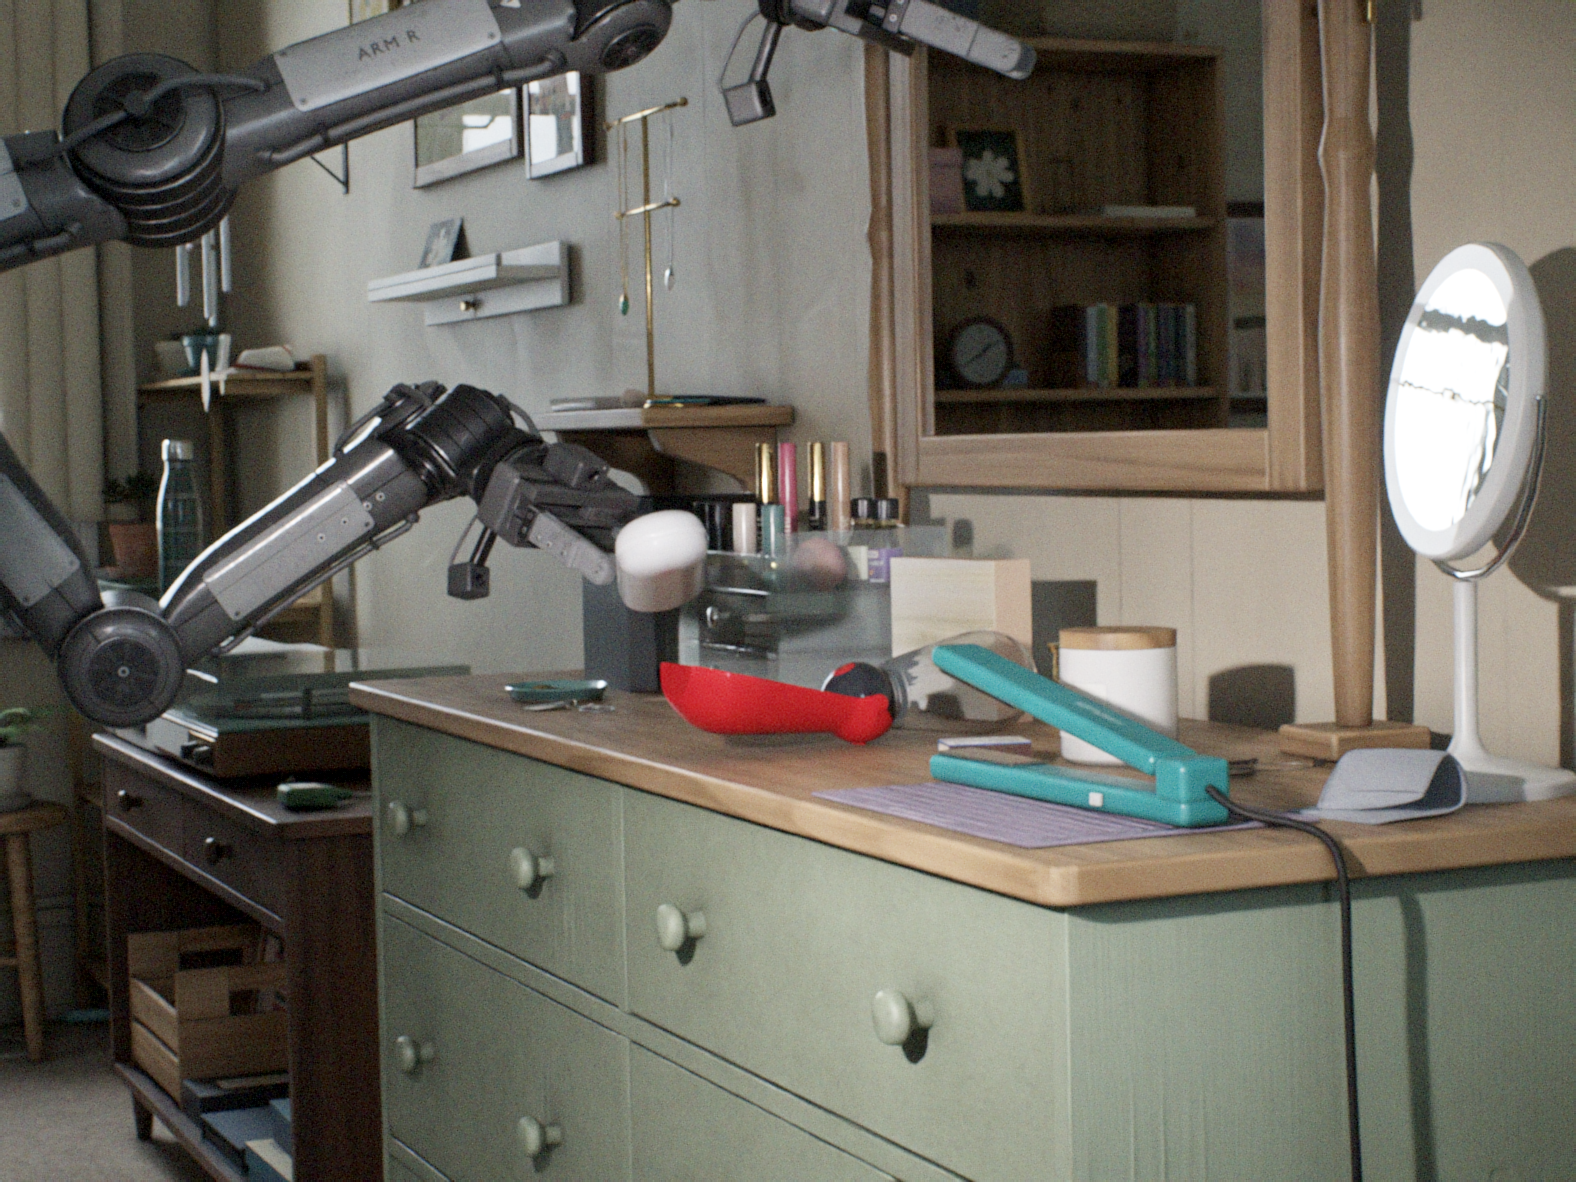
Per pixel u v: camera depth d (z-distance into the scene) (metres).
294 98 1.693
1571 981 1.657
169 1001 4.402
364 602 4.608
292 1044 3.335
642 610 2.035
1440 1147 1.625
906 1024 1.662
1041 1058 1.559
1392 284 2.037
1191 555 2.300
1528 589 1.913
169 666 2.154
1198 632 2.295
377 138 4.424
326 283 4.742
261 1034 4.106
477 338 4.002
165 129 1.659
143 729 4.099
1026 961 1.570
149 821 4.074
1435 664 2.010
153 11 5.364
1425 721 2.024
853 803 1.761
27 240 1.659
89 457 5.169
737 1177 1.970
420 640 4.325
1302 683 2.163
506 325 3.881
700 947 2.015
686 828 2.030
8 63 5.092
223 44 5.355
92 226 1.677
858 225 2.847
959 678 1.821
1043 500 2.522
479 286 3.789
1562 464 1.875
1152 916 1.544
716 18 3.159
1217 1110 1.565
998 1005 1.603
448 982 2.588
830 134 2.898
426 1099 2.670
